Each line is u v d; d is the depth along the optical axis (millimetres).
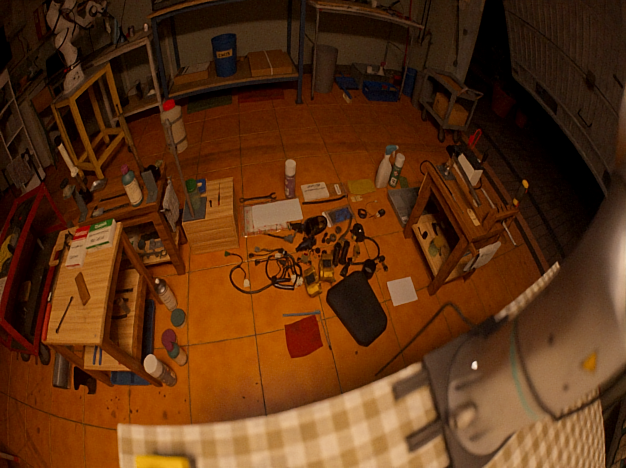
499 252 1378
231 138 1848
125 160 1710
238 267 1230
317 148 1813
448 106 1780
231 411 873
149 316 1048
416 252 1345
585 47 518
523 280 1252
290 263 1249
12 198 1471
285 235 1363
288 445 261
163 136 1881
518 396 155
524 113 2645
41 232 1031
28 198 831
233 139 1841
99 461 617
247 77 1945
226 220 1152
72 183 1568
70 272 608
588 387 71
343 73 2722
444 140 2004
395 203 1543
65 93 996
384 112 2247
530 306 175
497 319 353
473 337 305
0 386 501
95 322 537
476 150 2107
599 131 743
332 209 1485
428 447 252
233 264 1248
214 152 1746
